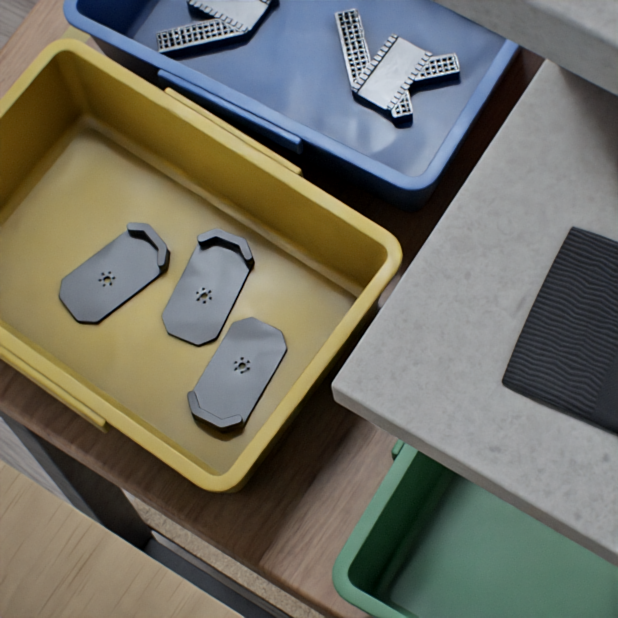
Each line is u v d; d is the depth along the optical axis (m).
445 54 1.116
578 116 0.648
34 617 0.600
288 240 1.068
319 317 1.051
